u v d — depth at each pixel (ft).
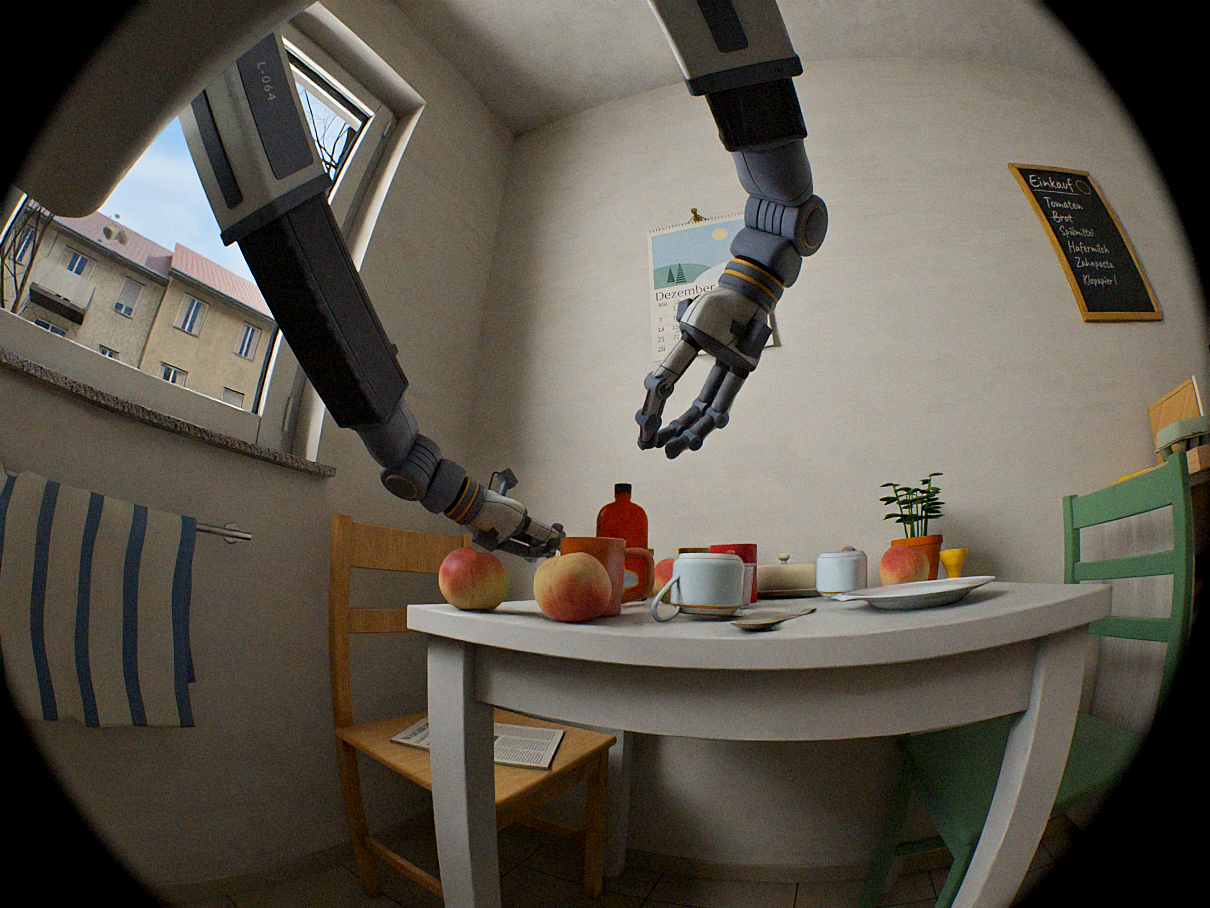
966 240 2.766
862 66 3.554
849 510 2.844
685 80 0.844
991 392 2.499
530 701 1.484
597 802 2.440
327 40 2.835
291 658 2.414
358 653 2.941
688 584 1.576
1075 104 2.018
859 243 3.226
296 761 2.179
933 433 2.674
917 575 1.747
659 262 3.965
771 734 1.126
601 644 1.306
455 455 4.273
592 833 2.376
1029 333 2.387
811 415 3.126
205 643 1.869
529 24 3.817
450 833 1.382
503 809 1.721
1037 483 2.181
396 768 1.860
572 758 2.237
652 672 1.341
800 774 2.438
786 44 0.693
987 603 1.020
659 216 4.165
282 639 2.389
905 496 2.680
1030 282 2.419
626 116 4.815
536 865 2.621
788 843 2.259
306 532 2.730
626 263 4.178
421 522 3.775
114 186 0.540
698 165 4.138
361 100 3.467
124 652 1.210
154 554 1.501
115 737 1.075
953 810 0.982
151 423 1.700
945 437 2.624
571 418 3.995
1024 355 2.392
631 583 2.217
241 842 1.497
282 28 2.335
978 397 2.547
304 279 1.110
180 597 1.607
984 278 2.648
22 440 0.932
